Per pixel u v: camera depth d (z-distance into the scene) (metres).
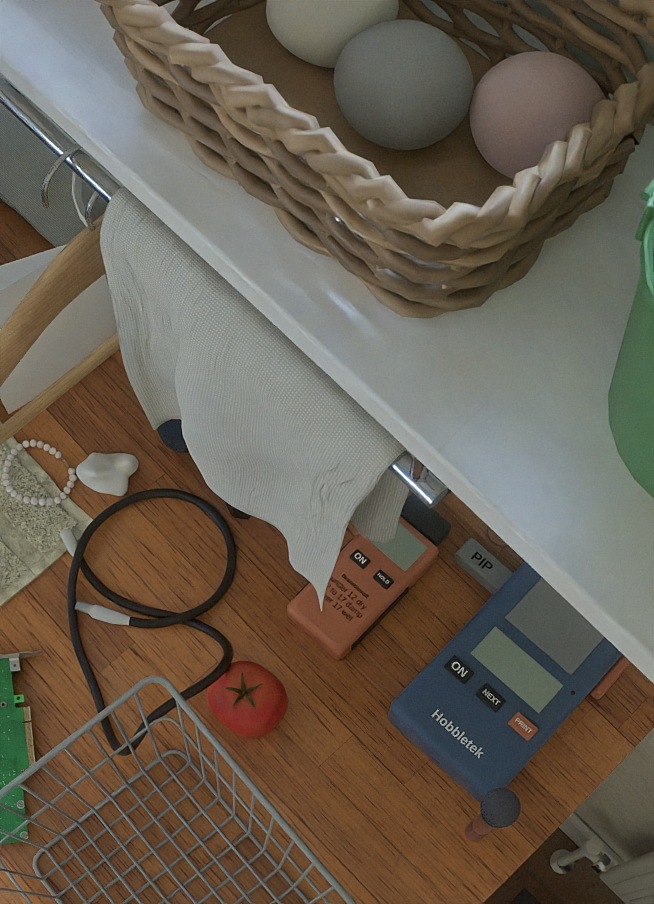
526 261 0.585
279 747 0.970
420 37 0.564
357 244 0.548
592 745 0.970
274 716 0.934
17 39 0.664
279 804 0.951
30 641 1.004
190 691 0.912
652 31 0.536
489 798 0.797
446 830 0.943
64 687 0.988
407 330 0.585
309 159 0.504
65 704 0.982
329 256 0.590
